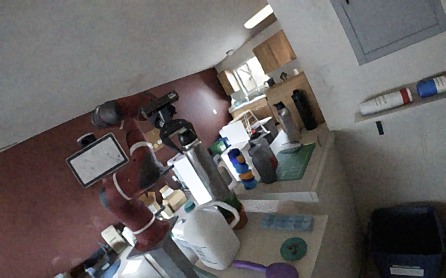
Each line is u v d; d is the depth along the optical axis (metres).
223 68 5.789
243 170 0.825
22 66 1.191
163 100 0.558
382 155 0.821
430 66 0.552
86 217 2.813
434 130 0.627
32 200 2.353
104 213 3.018
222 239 0.622
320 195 0.671
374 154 0.845
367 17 0.615
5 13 0.738
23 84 1.383
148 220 0.845
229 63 5.574
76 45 1.418
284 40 4.027
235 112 5.563
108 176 0.801
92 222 2.853
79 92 2.283
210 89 5.570
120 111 0.609
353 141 0.888
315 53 0.817
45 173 2.565
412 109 0.574
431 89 0.528
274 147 1.159
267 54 4.431
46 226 2.390
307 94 1.076
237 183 3.070
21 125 1.993
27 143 2.473
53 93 1.876
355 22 0.651
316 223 0.587
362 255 0.961
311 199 0.670
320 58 0.814
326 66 0.814
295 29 0.818
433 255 0.529
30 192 2.360
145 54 2.417
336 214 0.756
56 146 2.760
